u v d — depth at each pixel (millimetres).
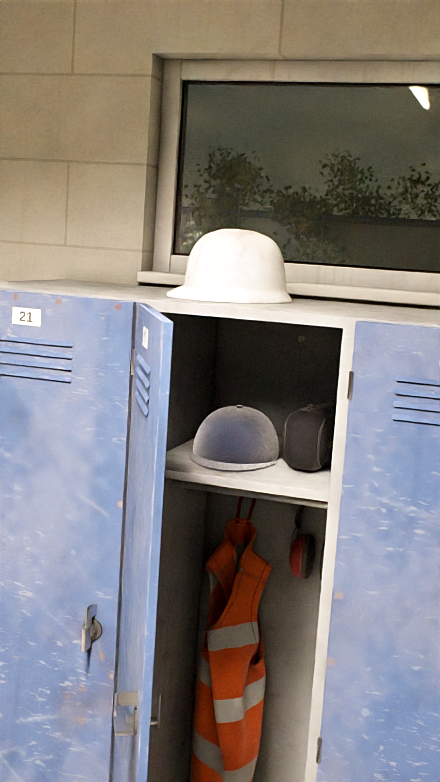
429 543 1661
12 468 1895
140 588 1546
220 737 2187
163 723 2185
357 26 2080
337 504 1721
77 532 1868
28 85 2332
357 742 1745
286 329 2203
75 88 2295
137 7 2225
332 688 1747
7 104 2355
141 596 1528
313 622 2270
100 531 1853
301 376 2206
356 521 1696
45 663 1927
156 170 2326
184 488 2148
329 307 1918
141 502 1578
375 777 1743
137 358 1696
